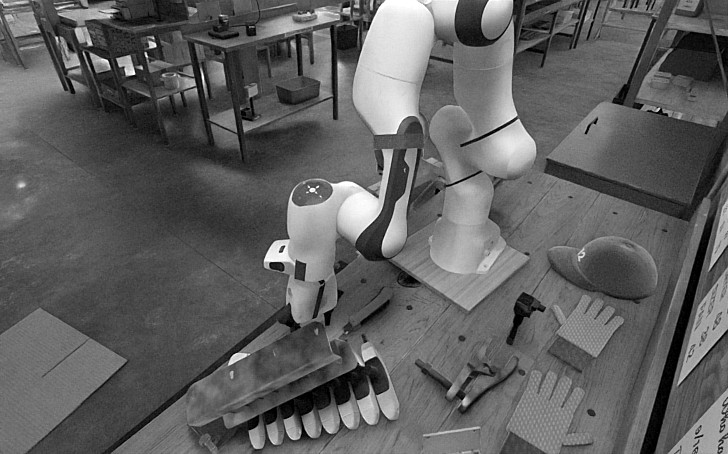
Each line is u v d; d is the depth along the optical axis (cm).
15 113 413.7
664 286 108.3
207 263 246.7
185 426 78.4
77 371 188.3
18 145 360.6
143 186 311.4
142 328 208.7
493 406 82.1
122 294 226.5
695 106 200.7
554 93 472.6
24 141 366.6
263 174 326.4
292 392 70.7
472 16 61.9
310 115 415.5
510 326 98.8
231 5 333.3
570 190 144.3
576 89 483.9
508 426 77.9
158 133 381.4
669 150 169.6
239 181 318.0
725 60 249.3
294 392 70.6
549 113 427.3
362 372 81.5
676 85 224.0
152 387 183.5
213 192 305.9
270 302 223.5
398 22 63.0
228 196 302.0
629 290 103.1
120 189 307.9
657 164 160.3
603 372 88.2
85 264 244.6
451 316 100.1
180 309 218.8
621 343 94.1
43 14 420.5
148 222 277.0
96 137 374.2
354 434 77.6
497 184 146.8
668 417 61.4
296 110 364.4
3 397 178.2
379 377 81.0
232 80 301.2
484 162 89.1
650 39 192.2
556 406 80.9
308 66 537.0
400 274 111.2
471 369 83.8
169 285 232.3
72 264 244.4
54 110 420.6
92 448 162.6
